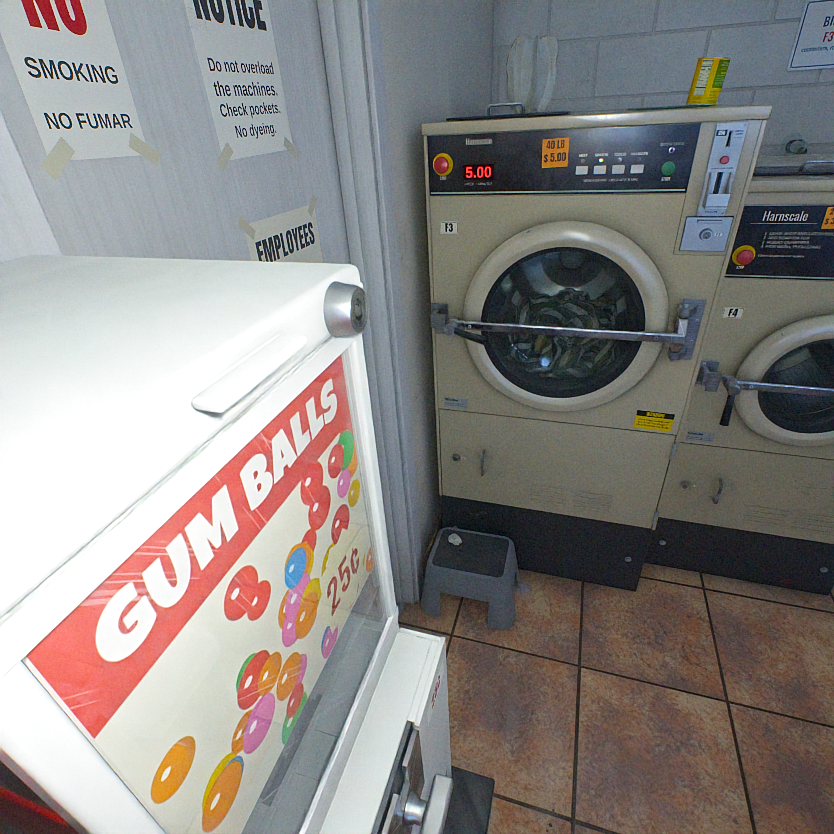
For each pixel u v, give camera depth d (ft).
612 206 4.009
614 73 6.623
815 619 5.763
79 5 1.740
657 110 3.733
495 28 6.746
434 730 1.468
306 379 0.792
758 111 3.427
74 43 1.738
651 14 6.214
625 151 3.781
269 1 2.697
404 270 4.477
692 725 4.856
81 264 1.019
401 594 6.144
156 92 2.082
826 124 6.273
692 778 4.478
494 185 4.176
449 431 5.688
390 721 1.266
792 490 5.393
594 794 4.411
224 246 2.581
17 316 0.744
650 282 4.066
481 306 4.614
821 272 4.259
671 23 6.204
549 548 6.244
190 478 0.567
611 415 4.985
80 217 1.832
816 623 5.719
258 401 0.683
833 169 4.233
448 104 5.175
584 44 6.559
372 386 4.573
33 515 0.394
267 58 2.732
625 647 5.585
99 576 0.467
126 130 1.968
